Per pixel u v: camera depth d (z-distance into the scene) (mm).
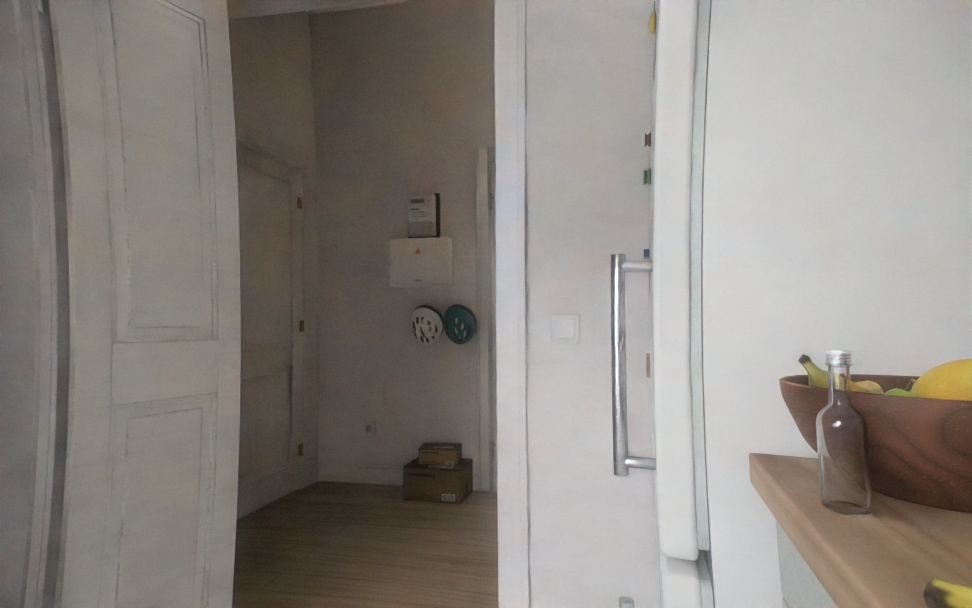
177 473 1736
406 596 2324
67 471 1536
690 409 836
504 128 1651
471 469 3630
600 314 1592
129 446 1632
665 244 842
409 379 3810
